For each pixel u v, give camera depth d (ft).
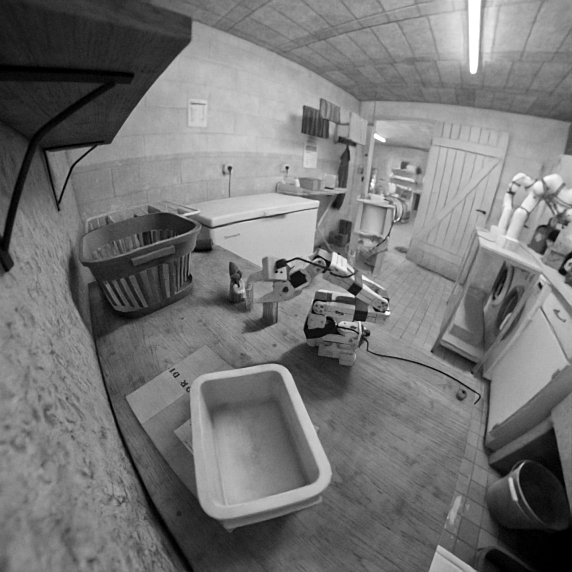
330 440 0.999
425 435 0.974
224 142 5.149
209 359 1.418
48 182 1.231
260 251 4.973
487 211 6.427
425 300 6.960
